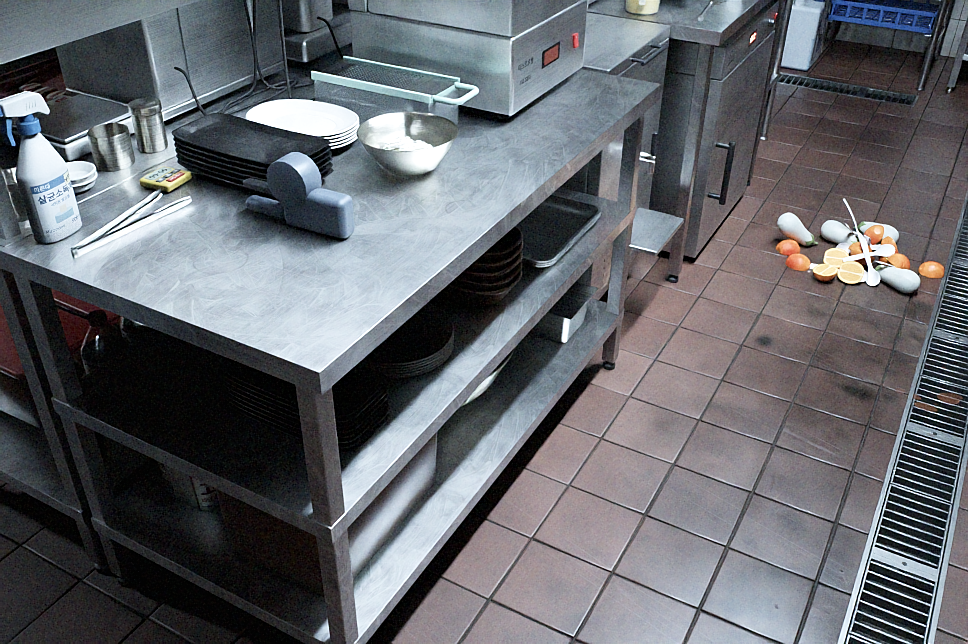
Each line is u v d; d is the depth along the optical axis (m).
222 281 1.442
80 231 1.575
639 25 2.611
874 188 3.678
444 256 1.511
